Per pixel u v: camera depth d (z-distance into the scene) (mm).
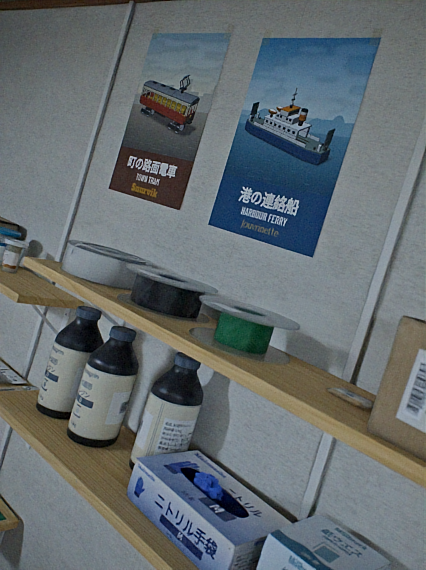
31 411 1004
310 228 881
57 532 1163
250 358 726
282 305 894
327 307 841
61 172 1371
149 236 1128
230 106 1039
